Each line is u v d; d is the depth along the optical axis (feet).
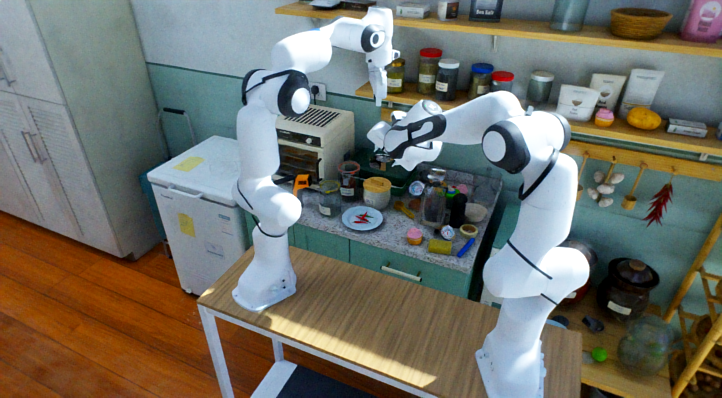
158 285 9.101
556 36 4.848
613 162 5.603
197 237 7.632
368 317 4.612
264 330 4.555
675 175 5.422
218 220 7.127
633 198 5.821
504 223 5.892
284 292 4.873
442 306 4.737
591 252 6.327
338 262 5.334
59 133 8.036
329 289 4.954
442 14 5.419
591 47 5.331
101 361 7.569
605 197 6.150
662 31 4.956
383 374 4.072
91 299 8.778
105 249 9.513
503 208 6.924
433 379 4.001
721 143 4.819
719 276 5.747
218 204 6.931
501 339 3.878
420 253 5.539
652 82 5.091
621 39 4.640
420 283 5.854
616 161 5.584
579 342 4.338
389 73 6.014
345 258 6.245
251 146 3.940
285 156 7.039
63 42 7.257
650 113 4.991
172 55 8.360
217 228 7.247
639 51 5.142
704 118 5.191
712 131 5.080
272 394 6.501
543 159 3.129
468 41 5.912
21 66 7.494
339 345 4.316
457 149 6.765
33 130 8.360
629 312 6.018
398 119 4.719
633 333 6.136
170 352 7.720
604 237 6.444
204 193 6.920
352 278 5.101
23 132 8.609
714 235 5.645
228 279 5.093
